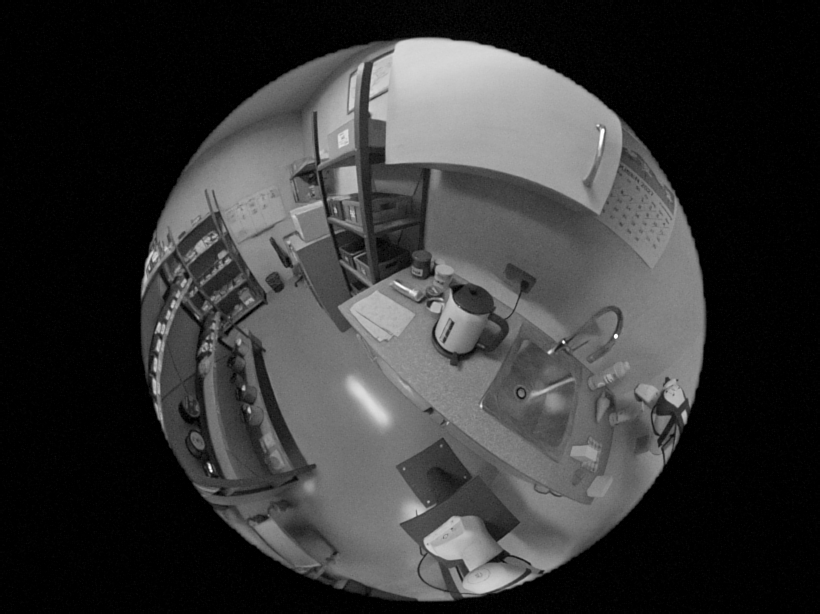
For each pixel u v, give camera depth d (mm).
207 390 285
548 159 121
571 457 252
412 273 754
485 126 138
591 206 121
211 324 519
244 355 891
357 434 957
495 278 660
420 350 509
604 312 294
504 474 728
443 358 496
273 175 909
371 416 1067
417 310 620
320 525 345
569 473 215
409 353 498
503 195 410
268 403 925
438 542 156
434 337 525
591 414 339
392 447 928
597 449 230
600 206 107
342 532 356
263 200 1032
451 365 482
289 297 1815
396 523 508
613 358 355
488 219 513
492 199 448
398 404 1156
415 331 555
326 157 716
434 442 977
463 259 724
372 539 365
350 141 312
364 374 1289
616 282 265
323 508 478
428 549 143
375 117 384
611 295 298
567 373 482
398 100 145
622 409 256
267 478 275
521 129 107
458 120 151
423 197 599
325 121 492
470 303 353
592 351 439
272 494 337
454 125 164
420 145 240
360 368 1321
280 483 386
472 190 472
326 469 720
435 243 782
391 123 216
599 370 430
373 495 655
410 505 629
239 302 1458
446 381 447
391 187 707
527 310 623
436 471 747
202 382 289
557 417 405
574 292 416
